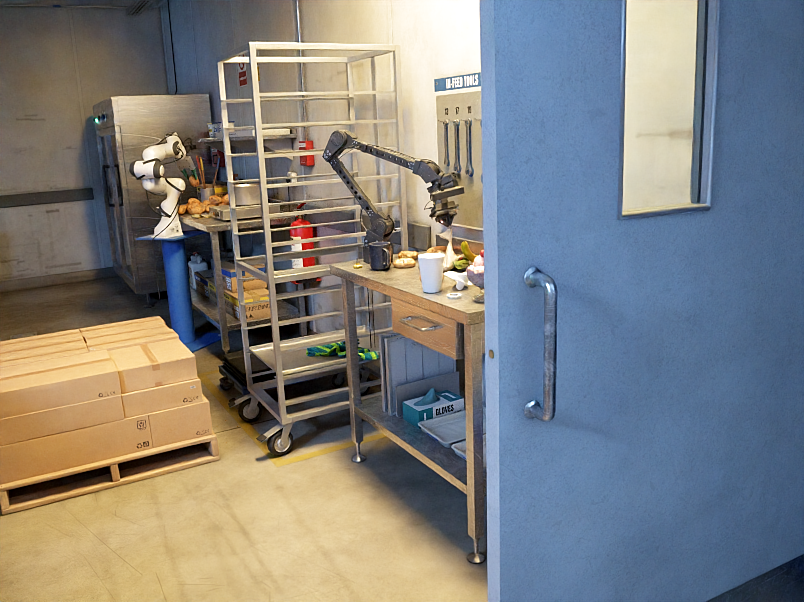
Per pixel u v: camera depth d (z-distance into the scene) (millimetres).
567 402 1268
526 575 1310
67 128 7015
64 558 2403
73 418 2801
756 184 1381
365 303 3927
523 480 1259
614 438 1341
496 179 1109
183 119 5886
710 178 1315
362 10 3440
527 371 1213
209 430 3105
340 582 2231
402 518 2592
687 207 1304
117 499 2804
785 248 1460
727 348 1438
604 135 1187
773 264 1452
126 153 5708
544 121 1127
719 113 1298
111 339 3303
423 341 2330
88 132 7122
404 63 3175
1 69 6619
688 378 1402
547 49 1103
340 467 3012
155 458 3162
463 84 2781
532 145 1126
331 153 2814
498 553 1272
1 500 2687
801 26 1354
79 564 2367
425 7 2956
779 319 1497
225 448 3240
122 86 7202
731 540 1581
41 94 6837
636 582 1458
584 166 1181
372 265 2713
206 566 2339
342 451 3164
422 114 3109
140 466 3042
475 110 2740
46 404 2741
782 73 1354
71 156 7084
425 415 2728
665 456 1418
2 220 6871
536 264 1176
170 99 5802
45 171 6987
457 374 2966
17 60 6673
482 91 1109
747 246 1404
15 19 6596
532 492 1274
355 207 3095
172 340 3288
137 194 5813
